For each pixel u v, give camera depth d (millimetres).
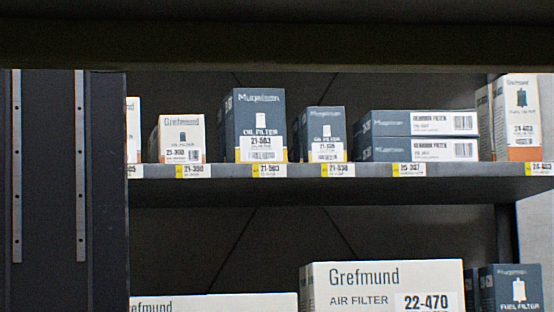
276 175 2248
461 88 2853
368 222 2761
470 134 2355
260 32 1268
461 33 1308
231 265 2690
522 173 2334
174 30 1252
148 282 2652
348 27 1286
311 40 1277
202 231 2691
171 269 2665
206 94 2742
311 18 1266
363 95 2807
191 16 1244
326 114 2308
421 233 2779
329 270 2266
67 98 1691
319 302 2253
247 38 1265
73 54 1230
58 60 1227
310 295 2290
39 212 1659
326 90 2756
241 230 2707
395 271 2285
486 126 2483
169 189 2354
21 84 1683
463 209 2806
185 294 2662
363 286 2271
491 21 1304
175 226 2682
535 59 1318
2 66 1238
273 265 2707
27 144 1671
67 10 1209
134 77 2719
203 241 2688
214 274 2680
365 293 2269
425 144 2337
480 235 2803
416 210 2786
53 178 1670
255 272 2697
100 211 1675
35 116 1679
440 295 2291
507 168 2330
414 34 1298
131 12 1223
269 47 1268
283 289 2702
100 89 1702
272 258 2709
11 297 1635
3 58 1217
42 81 1689
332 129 2304
